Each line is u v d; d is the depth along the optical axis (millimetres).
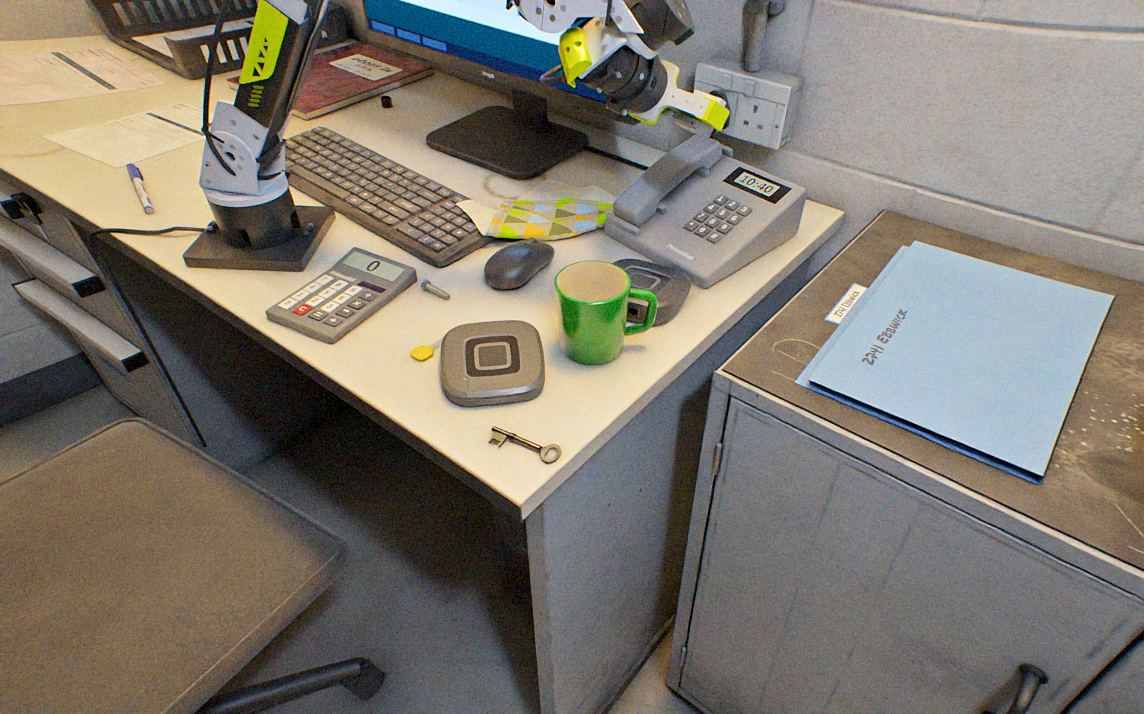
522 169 1134
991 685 761
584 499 821
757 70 1031
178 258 948
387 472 1645
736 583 954
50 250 1321
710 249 933
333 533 982
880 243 962
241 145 855
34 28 1510
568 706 1097
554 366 804
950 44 891
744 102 1037
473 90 1398
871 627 830
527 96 1219
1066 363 766
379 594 1418
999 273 889
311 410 1710
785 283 1062
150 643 860
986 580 692
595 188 1093
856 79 974
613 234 1000
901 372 751
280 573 929
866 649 856
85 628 881
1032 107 875
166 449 1076
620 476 878
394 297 891
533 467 692
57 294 1504
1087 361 768
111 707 814
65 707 814
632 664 1288
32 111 1234
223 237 947
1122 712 683
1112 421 721
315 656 1328
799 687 988
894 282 873
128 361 1363
